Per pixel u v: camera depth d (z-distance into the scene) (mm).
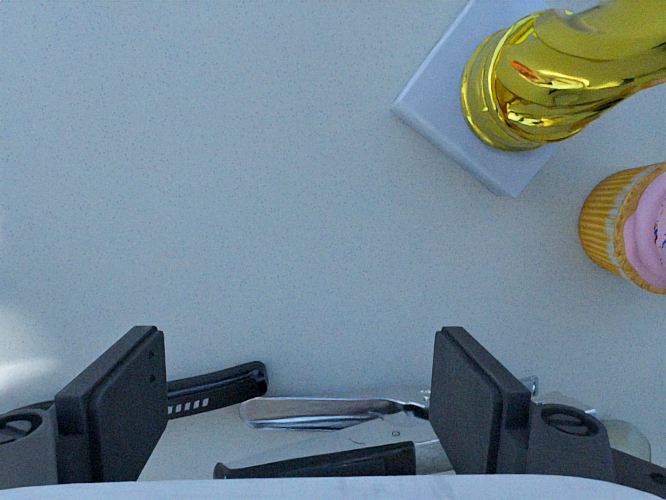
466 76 166
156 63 182
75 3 176
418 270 206
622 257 178
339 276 204
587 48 110
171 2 178
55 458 62
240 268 201
